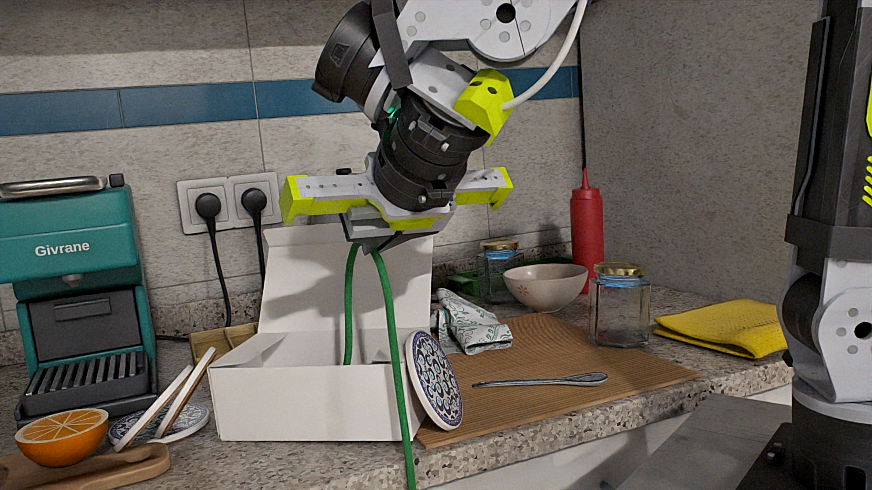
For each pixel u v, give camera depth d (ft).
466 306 3.219
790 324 1.603
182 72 3.526
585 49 4.271
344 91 1.524
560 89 4.382
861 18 1.357
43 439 1.986
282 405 2.185
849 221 1.423
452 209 1.823
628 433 2.476
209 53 3.564
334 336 2.492
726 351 2.656
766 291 3.248
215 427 2.377
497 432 2.152
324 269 2.593
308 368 2.137
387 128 1.653
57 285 2.708
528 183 4.375
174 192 3.579
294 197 1.598
